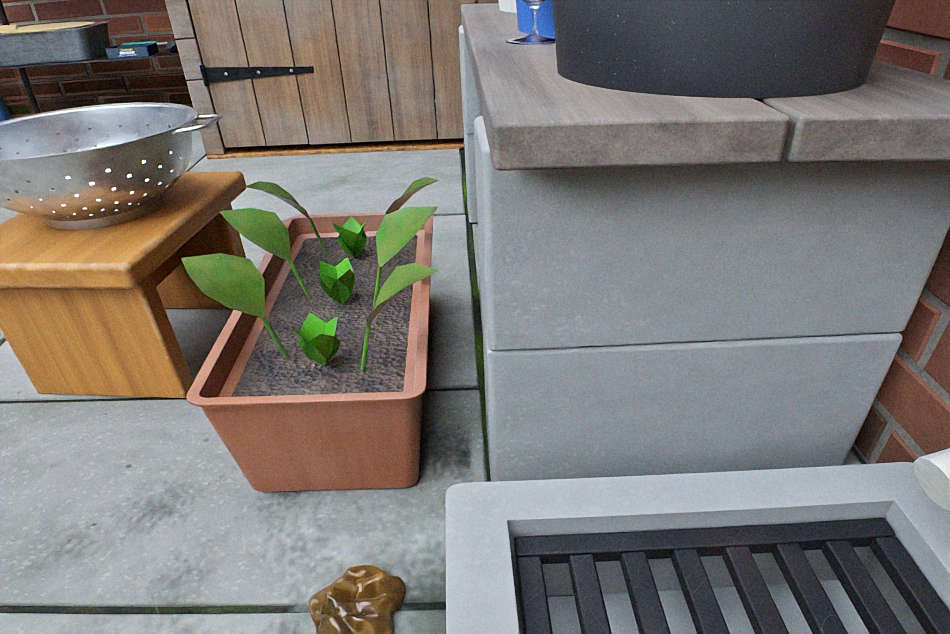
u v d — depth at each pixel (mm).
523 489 483
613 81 433
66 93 2262
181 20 1495
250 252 1172
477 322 944
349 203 1375
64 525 617
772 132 369
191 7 1478
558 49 476
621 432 603
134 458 701
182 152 727
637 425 598
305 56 1557
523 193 451
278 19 1502
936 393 550
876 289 513
